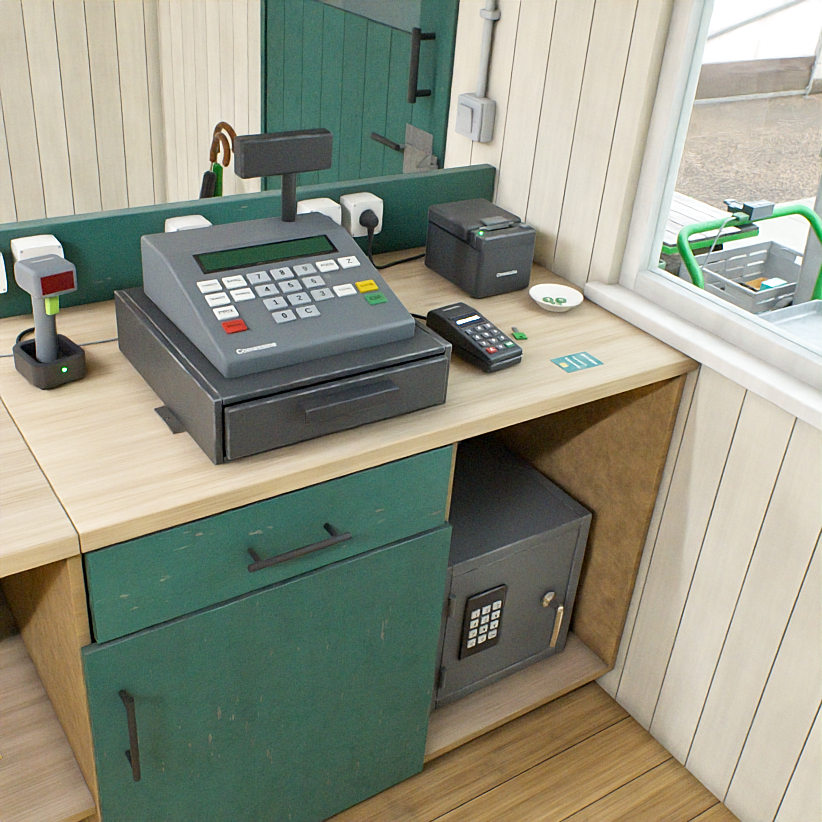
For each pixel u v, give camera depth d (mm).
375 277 1617
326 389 1450
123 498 1339
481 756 2154
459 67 2278
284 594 1536
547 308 1969
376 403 1483
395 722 1870
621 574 2169
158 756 1549
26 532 1261
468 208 2056
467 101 2210
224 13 3244
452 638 2039
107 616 1360
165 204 1867
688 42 1777
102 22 3635
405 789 2065
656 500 2056
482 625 2060
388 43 2489
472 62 2235
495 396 1660
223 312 1465
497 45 2151
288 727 1696
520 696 2179
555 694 2200
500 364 1728
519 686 2205
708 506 1937
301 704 1687
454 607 1969
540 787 2095
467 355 1750
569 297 2015
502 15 2116
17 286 1757
